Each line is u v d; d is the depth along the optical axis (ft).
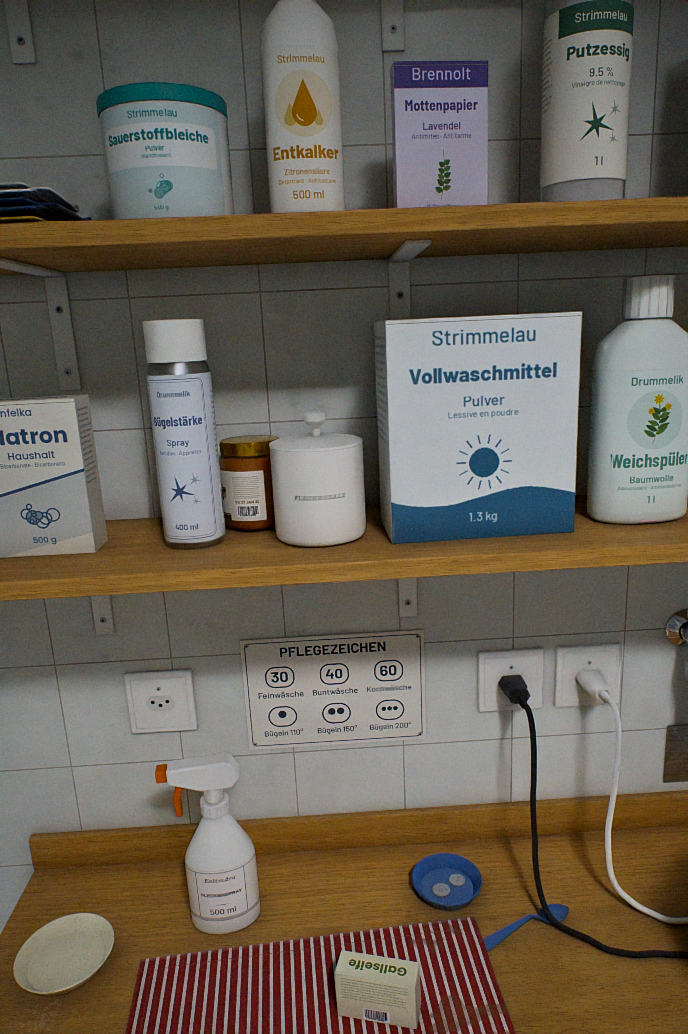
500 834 3.257
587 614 3.050
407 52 2.487
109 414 2.751
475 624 3.039
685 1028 2.354
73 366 2.688
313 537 2.325
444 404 2.248
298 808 3.225
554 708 3.156
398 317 2.696
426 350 2.202
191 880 2.762
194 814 3.209
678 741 3.211
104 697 3.046
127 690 3.019
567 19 2.070
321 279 2.662
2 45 2.428
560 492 2.352
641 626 3.075
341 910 2.898
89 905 2.984
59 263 2.313
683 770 3.250
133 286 2.639
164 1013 2.484
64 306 2.633
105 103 2.033
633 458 2.378
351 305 2.690
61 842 3.165
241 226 1.936
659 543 2.233
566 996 2.484
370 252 2.406
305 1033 2.390
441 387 2.234
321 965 2.644
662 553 2.227
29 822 3.181
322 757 3.165
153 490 2.833
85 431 2.369
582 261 2.688
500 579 2.993
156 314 2.667
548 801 3.252
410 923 2.819
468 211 1.952
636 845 3.182
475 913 2.853
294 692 3.068
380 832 3.226
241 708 3.088
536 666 3.073
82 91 2.473
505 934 2.717
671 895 2.898
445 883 2.997
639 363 2.300
